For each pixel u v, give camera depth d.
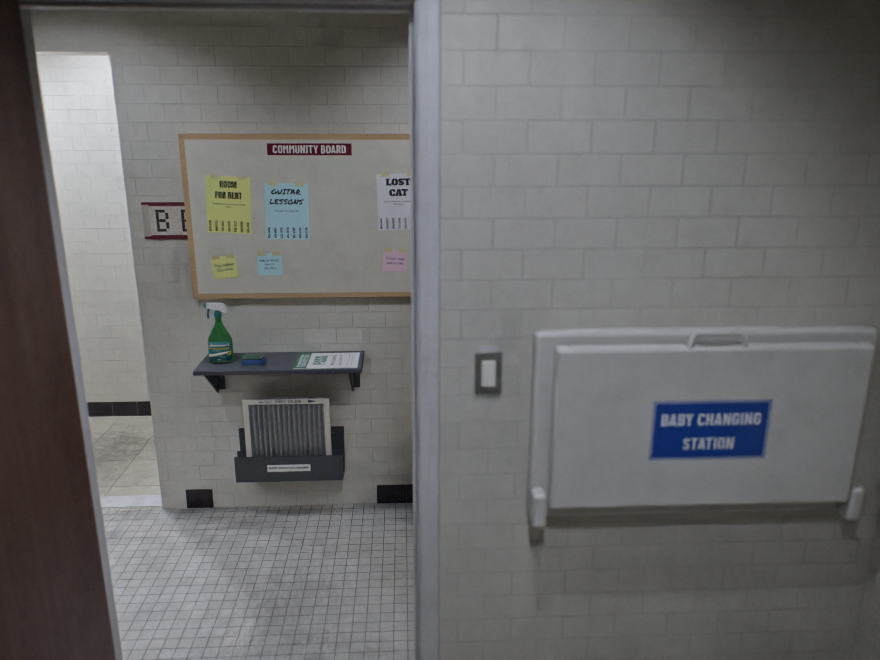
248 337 3.246
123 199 4.195
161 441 3.363
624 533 1.956
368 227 3.119
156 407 3.315
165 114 2.966
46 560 1.597
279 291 3.176
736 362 1.721
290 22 2.894
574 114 1.645
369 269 3.170
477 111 1.632
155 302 3.180
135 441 4.193
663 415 1.750
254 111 2.981
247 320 3.224
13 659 1.447
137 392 4.524
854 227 1.752
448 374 1.804
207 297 3.168
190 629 2.628
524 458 1.879
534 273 1.743
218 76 2.936
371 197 3.084
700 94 1.647
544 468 1.840
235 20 2.882
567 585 1.993
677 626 2.049
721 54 1.625
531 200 1.694
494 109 1.633
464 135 1.645
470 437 1.854
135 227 3.086
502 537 1.941
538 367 1.764
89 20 2.855
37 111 1.691
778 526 1.975
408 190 3.083
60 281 1.699
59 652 1.652
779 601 2.043
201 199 3.050
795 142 1.688
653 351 1.704
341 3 1.595
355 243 3.135
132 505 3.478
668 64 1.625
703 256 1.753
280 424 3.261
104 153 4.119
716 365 1.721
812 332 1.776
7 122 1.471
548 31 1.593
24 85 1.547
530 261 1.735
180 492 3.440
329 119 3.004
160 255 3.124
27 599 1.509
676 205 1.715
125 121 2.966
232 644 2.552
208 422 3.349
